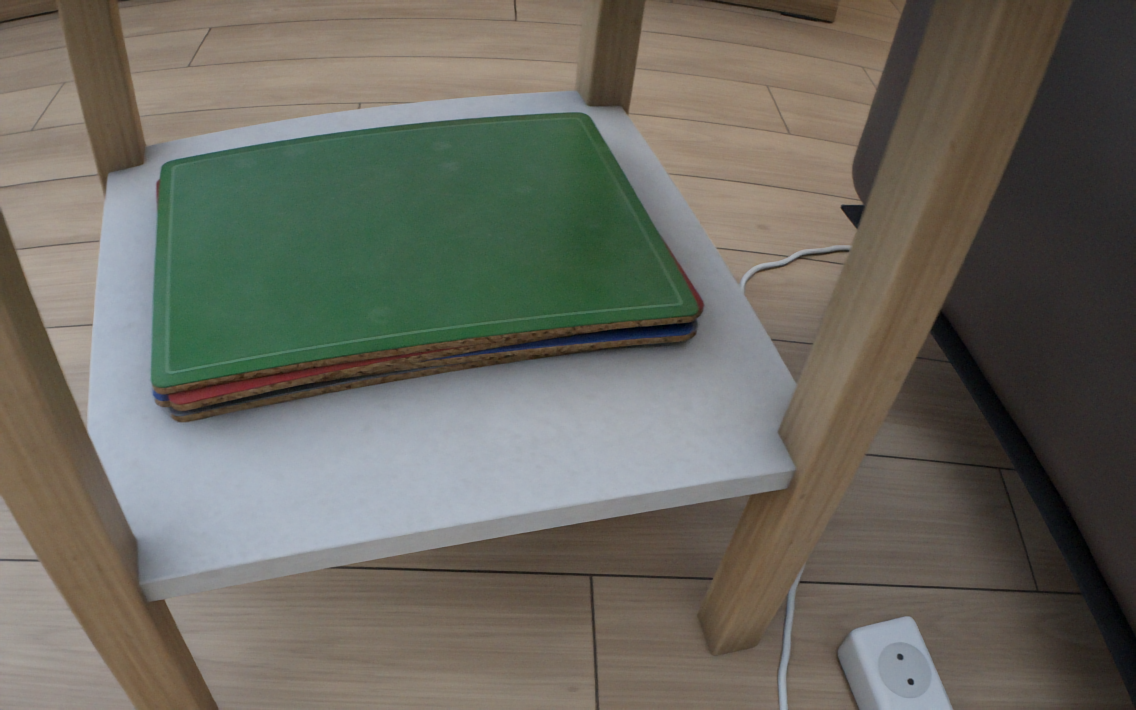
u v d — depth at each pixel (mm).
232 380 455
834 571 669
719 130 969
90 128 548
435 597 648
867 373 391
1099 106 398
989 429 753
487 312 477
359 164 545
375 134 564
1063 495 559
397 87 990
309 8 1116
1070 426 517
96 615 417
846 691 620
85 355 758
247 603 641
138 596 415
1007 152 284
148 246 539
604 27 573
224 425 465
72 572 384
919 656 592
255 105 969
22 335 277
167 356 457
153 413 469
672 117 977
